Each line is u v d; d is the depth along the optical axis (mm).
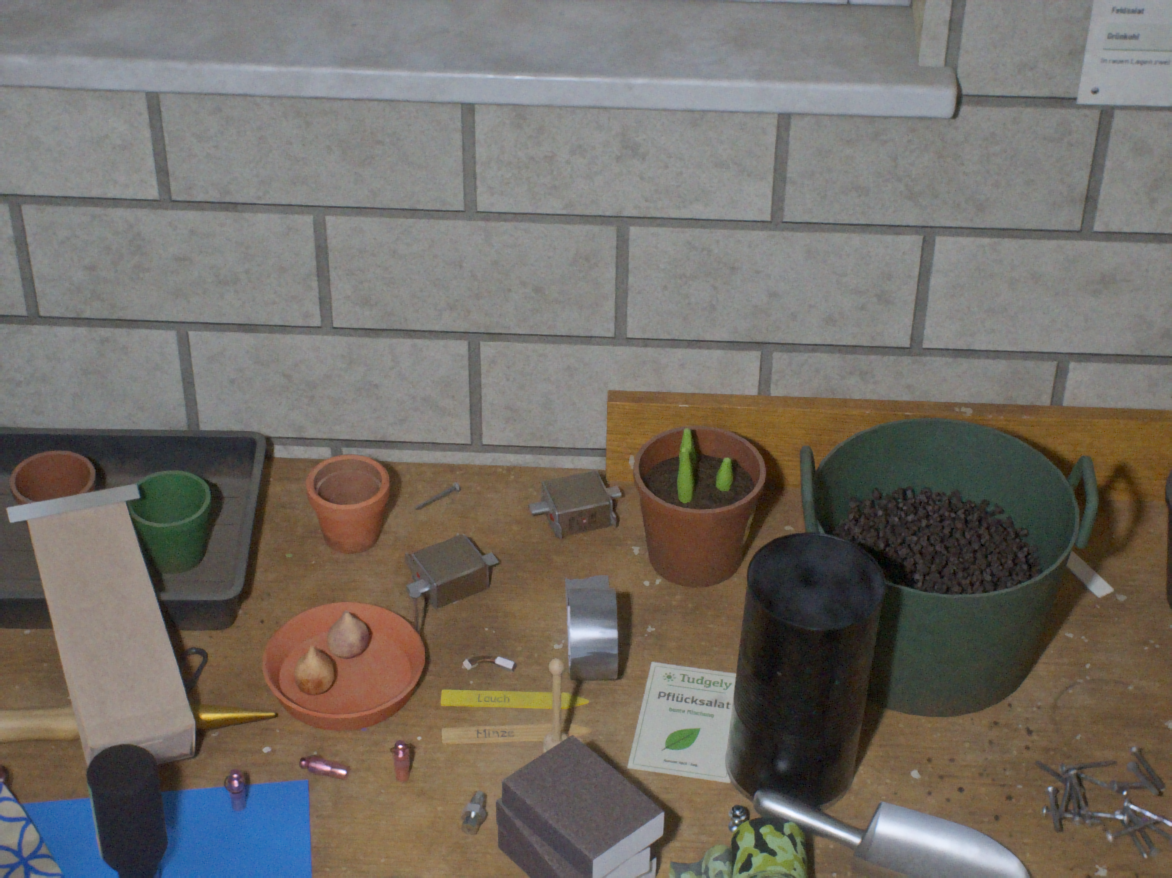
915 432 2040
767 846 1818
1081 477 1975
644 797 1823
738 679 1875
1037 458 2007
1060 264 2052
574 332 2121
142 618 1964
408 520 2162
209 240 2076
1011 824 1910
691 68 1931
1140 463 2160
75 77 1944
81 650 1934
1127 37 1909
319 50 1946
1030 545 2028
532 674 2024
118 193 2050
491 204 2039
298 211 2053
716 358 2132
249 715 1965
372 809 1915
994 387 2139
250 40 1956
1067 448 2153
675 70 1929
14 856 1872
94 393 2191
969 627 1907
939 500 2070
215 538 2138
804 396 2155
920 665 1944
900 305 2086
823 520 2005
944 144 1981
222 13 1985
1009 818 1914
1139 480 2173
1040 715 1995
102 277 2107
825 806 1916
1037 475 2010
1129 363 2115
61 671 2024
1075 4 1895
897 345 2114
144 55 1938
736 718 1894
